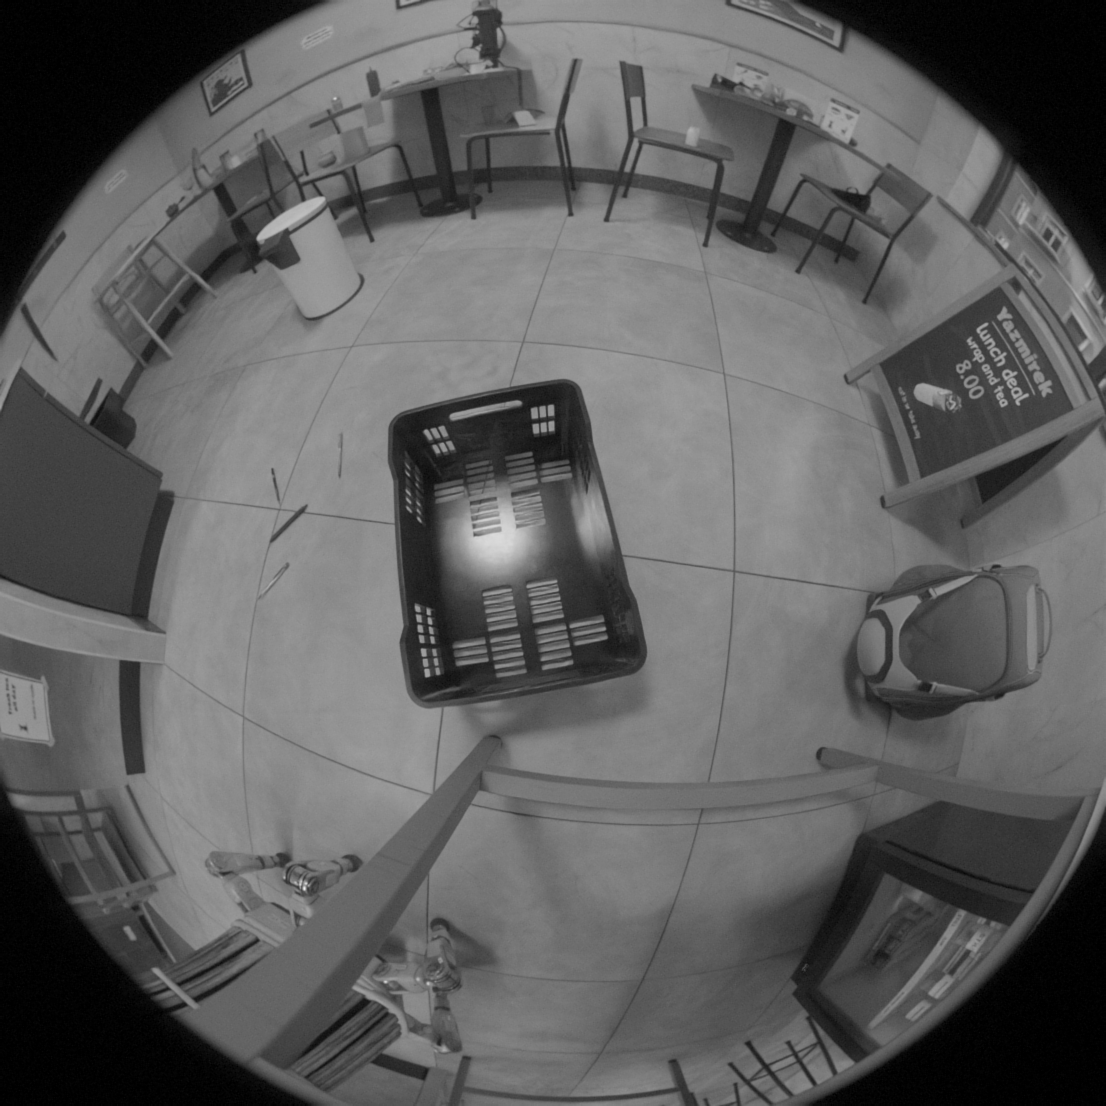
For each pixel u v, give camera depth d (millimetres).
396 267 1031
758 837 592
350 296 973
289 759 628
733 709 674
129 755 484
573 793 446
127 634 513
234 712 647
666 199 1215
